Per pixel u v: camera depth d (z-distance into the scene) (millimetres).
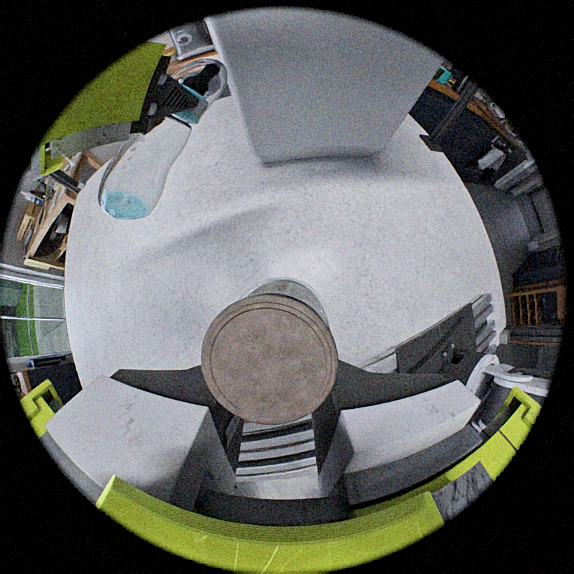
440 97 289
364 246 268
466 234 265
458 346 187
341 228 271
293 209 276
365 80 104
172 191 290
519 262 997
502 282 994
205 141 302
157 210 287
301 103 151
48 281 726
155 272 274
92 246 289
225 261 271
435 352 190
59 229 653
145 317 267
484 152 561
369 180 280
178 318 265
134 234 284
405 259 264
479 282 254
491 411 71
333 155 281
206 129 307
